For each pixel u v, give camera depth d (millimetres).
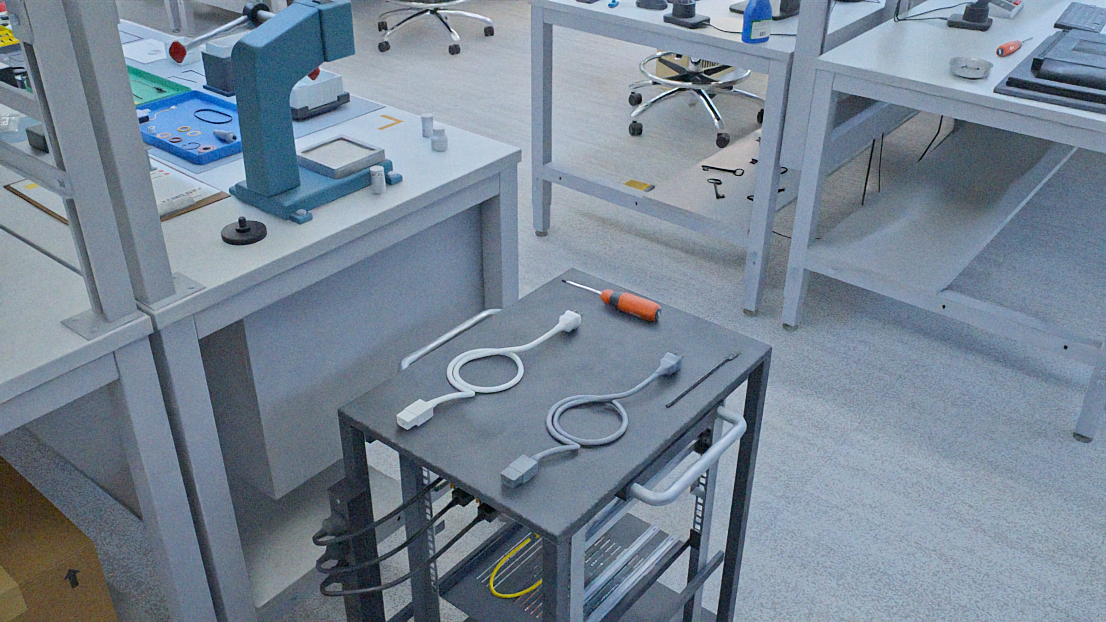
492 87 4856
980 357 2898
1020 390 2760
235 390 1661
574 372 1500
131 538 2239
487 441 1359
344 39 1589
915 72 2502
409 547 1609
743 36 2692
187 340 1407
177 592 1554
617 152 4177
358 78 4947
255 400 1630
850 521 2311
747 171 3306
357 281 1716
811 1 2559
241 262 1468
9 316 1334
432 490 1550
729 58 2756
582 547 1352
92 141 1214
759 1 2642
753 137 3565
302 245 1516
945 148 3497
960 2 3093
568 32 5670
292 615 2057
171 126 1913
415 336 1888
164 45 2242
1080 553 2233
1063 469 2477
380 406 1423
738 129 4417
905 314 3097
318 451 1782
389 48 5322
